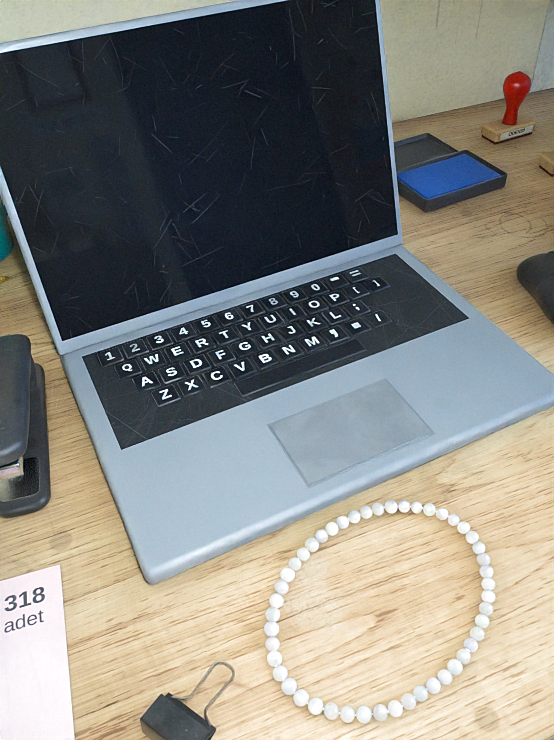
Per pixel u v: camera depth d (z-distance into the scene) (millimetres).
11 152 473
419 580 403
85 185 501
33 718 353
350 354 526
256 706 354
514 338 559
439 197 702
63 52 465
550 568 406
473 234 675
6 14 638
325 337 542
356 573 408
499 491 448
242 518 421
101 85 482
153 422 483
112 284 536
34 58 459
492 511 437
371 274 604
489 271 629
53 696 361
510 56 884
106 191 509
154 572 397
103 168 503
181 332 553
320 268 610
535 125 825
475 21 833
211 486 440
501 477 456
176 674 368
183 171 528
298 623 387
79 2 655
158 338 548
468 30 837
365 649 374
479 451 473
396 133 850
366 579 405
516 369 509
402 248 633
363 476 442
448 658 369
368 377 509
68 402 523
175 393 501
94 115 487
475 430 468
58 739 345
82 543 430
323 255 606
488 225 686
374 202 609
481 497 445
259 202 563
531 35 877
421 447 457
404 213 709
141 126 503
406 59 829
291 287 595
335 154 576
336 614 390
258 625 387
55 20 656
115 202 515
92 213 511
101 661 375
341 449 457
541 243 659
